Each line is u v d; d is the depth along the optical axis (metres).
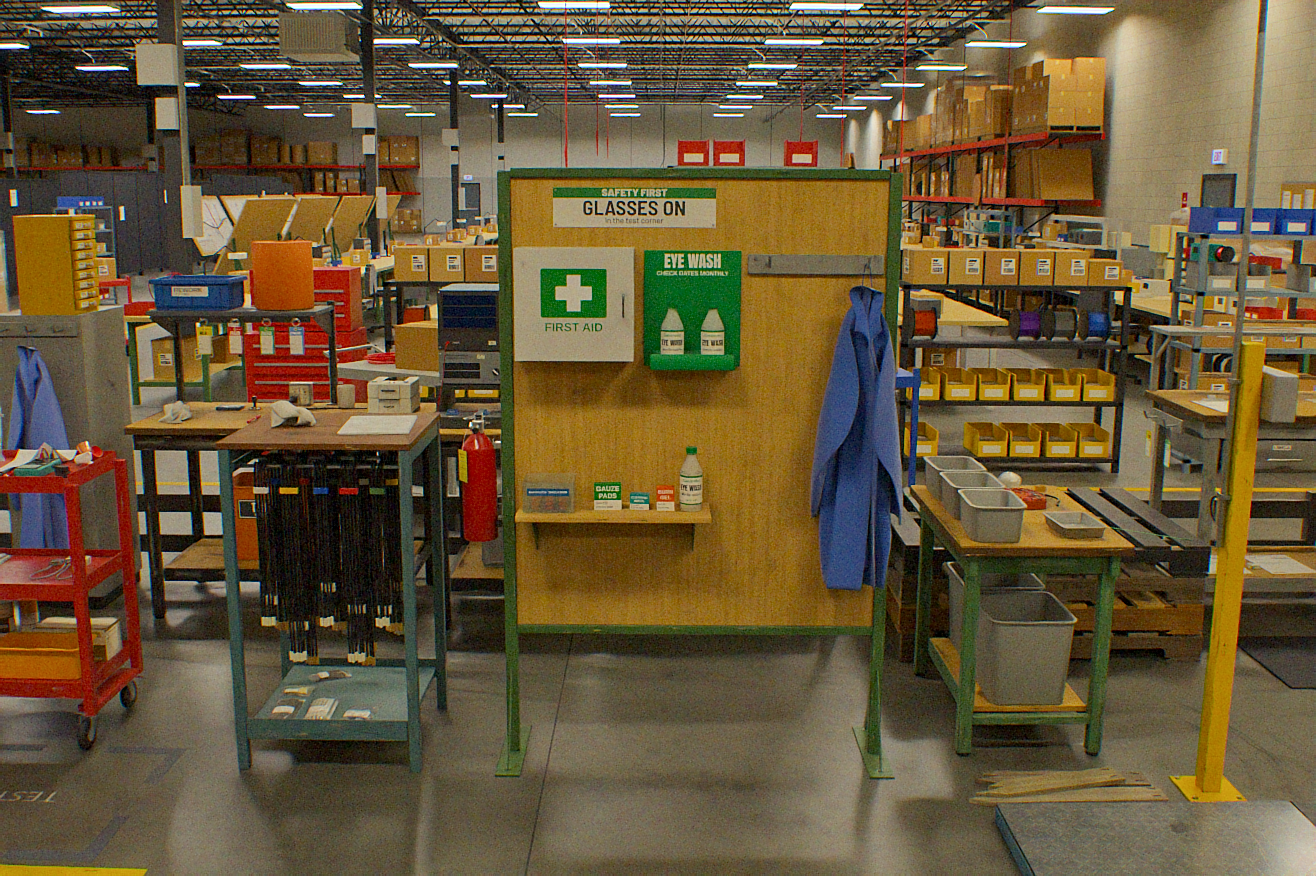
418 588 6.018
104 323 5.651
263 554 4.045
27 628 4.479
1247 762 4.176
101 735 4.351
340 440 3.950
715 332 3.909
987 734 4.413
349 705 4.262
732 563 4.140
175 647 5.208
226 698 4.690
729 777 4.088
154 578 5.518
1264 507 6.073
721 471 4.082
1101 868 3.407
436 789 3.992
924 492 4.777
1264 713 4.575
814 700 4.713
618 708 4.634
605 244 3.948
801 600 4.163
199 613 5.632
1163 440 5.879
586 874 3.496
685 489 3.970
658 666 5.048
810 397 4.035
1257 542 6.106
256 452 4.182
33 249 5.365
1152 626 5.059
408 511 3.941
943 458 4.834
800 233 3.938
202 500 6.101
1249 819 3.667
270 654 5.143
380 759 4.199
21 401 5.403
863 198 3.916
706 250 3.950
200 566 5.581
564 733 4.416
